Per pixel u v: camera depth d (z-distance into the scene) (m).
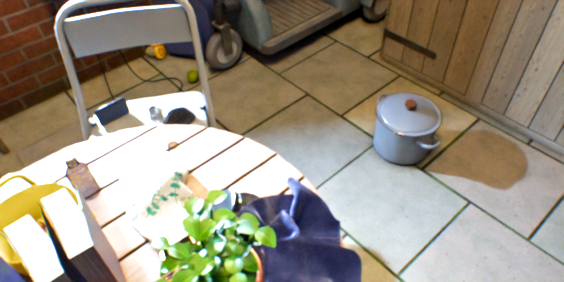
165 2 2.114
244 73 2.220
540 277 1.385
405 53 2.111
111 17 1.222
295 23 2.223
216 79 2.193
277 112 2.001
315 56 2.304
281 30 2.180
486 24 1.711
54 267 0.479
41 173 0.818
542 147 1.781
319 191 1.663
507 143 1.804
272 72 2.217
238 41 2.184
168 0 2.101
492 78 1.812
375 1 2.381
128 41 1.288
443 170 1.714
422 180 1.682
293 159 1.786
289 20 2.242
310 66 2.242
